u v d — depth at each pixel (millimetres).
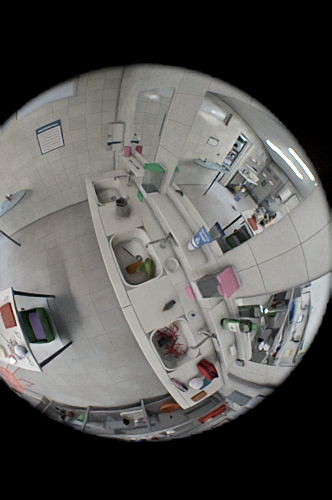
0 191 625
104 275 1551
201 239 472
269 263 241
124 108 527
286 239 162
